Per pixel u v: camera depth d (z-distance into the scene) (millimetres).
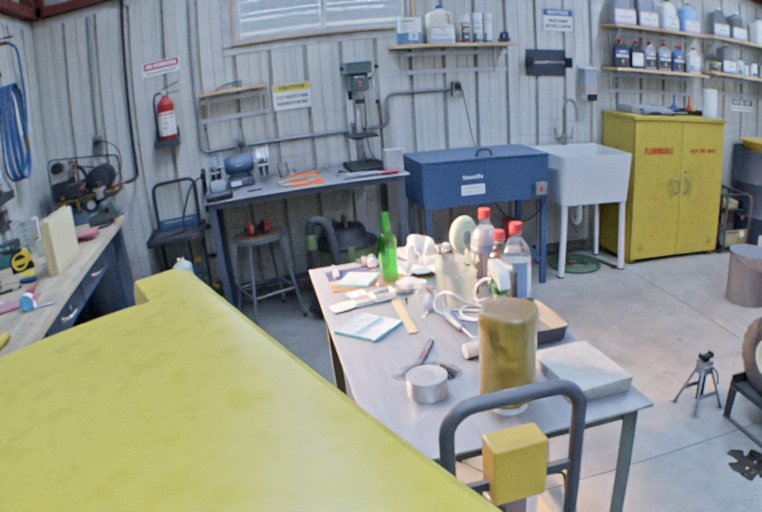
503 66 3837
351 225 3660
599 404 1268
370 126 3769
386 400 1323
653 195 4153
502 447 988
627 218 4241
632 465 2323
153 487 292
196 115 3346
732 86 4426
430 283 1936
